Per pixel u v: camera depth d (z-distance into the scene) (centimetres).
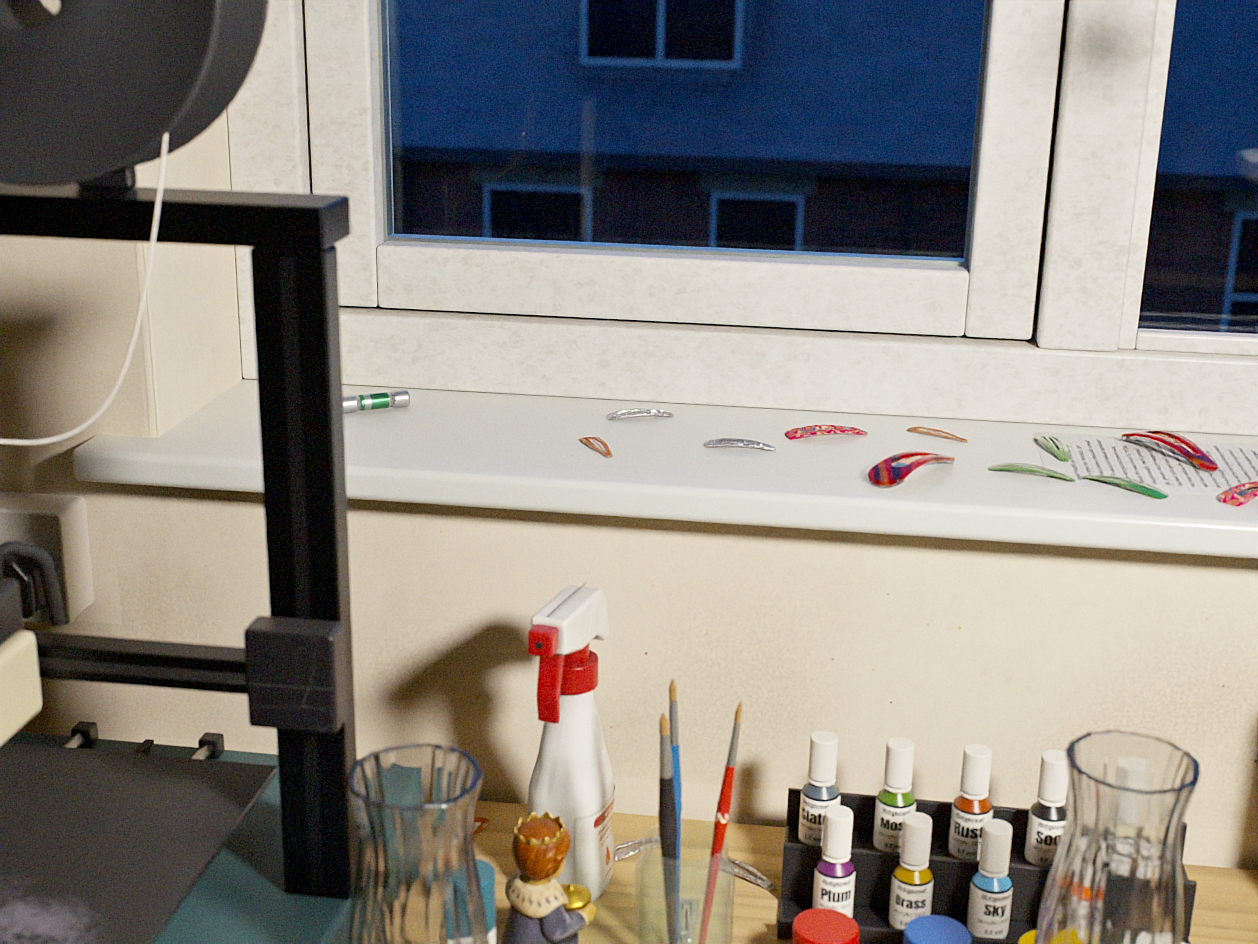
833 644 111.5
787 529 109.4
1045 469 109.3
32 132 76.6
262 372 83.1
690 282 123.1
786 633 111.8
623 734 116.0
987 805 103.8
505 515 112.1
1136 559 106.5
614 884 107.9
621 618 113.2
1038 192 117.3
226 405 122.3
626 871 109.4
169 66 74.7
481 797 119.3
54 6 105.8
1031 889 103.1
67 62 75.3
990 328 120.8
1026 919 103.8
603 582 112.6
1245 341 118.3
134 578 117.9
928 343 120.8
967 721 111.8
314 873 91.9
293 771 90.1
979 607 109.1
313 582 86.3
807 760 114.5
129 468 110.9
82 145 76.4
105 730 122.3
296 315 81.8
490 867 90.4
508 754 117.9
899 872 101.6
